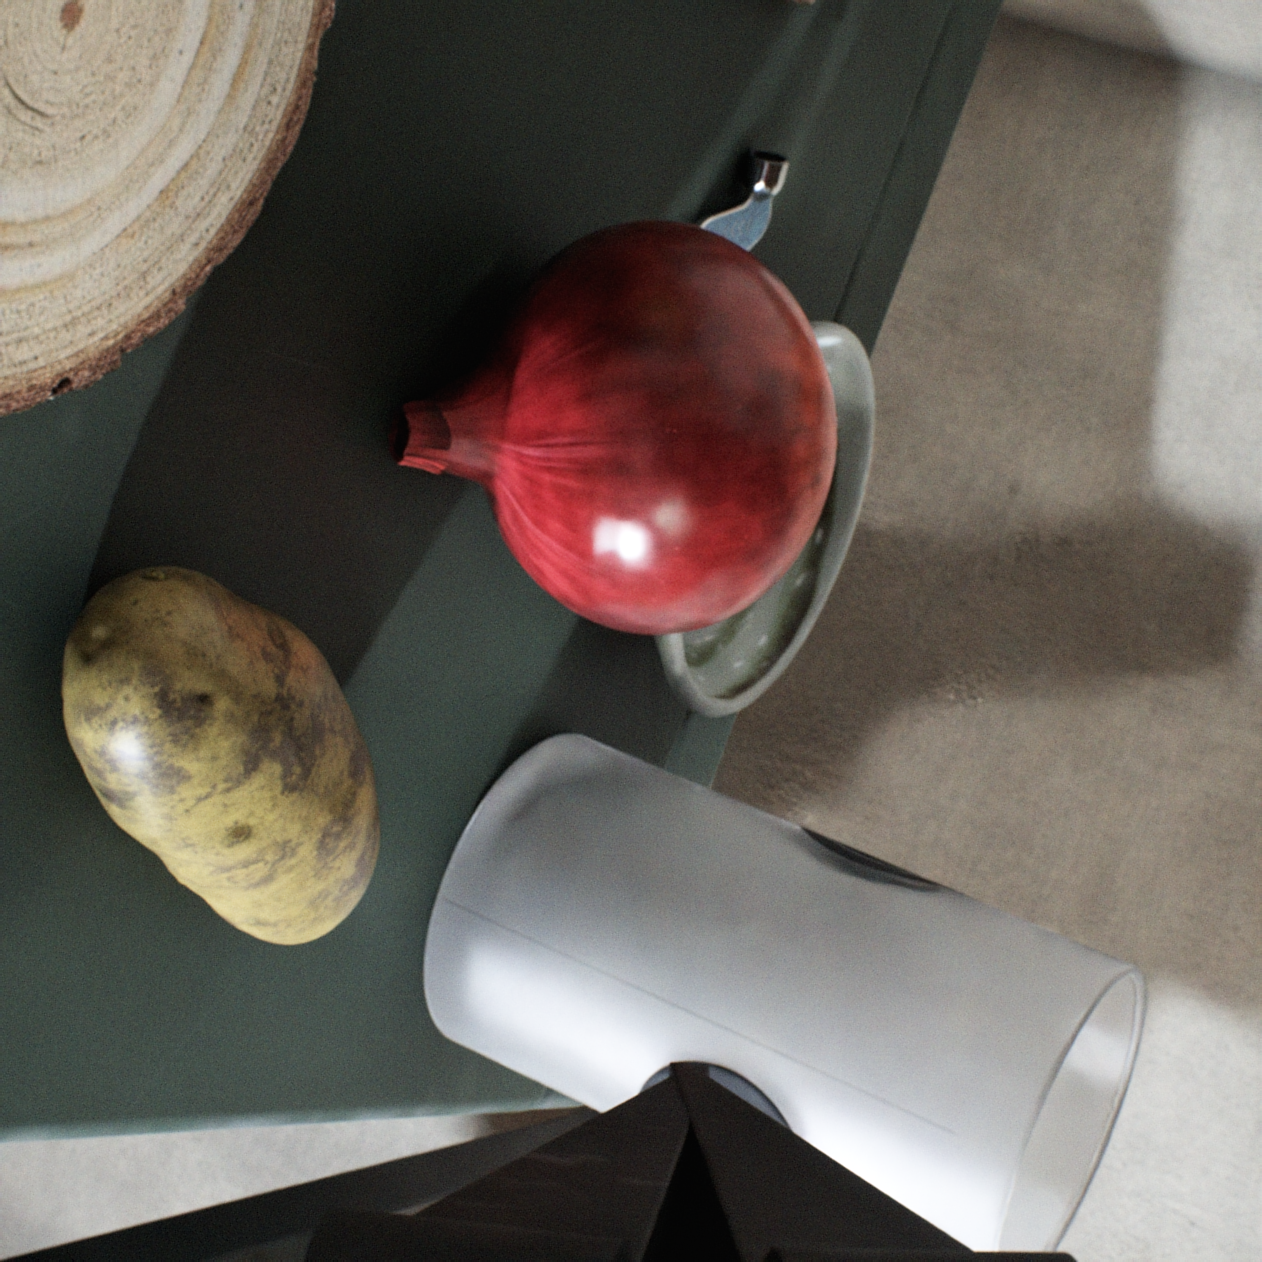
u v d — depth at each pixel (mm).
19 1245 1524
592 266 502
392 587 535
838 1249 171
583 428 491
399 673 549
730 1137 215
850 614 1370
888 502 1370
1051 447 1339
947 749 1341
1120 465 1324
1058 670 1323
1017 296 1357
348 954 570
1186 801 1290
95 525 444
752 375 493
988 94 1377
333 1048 578
